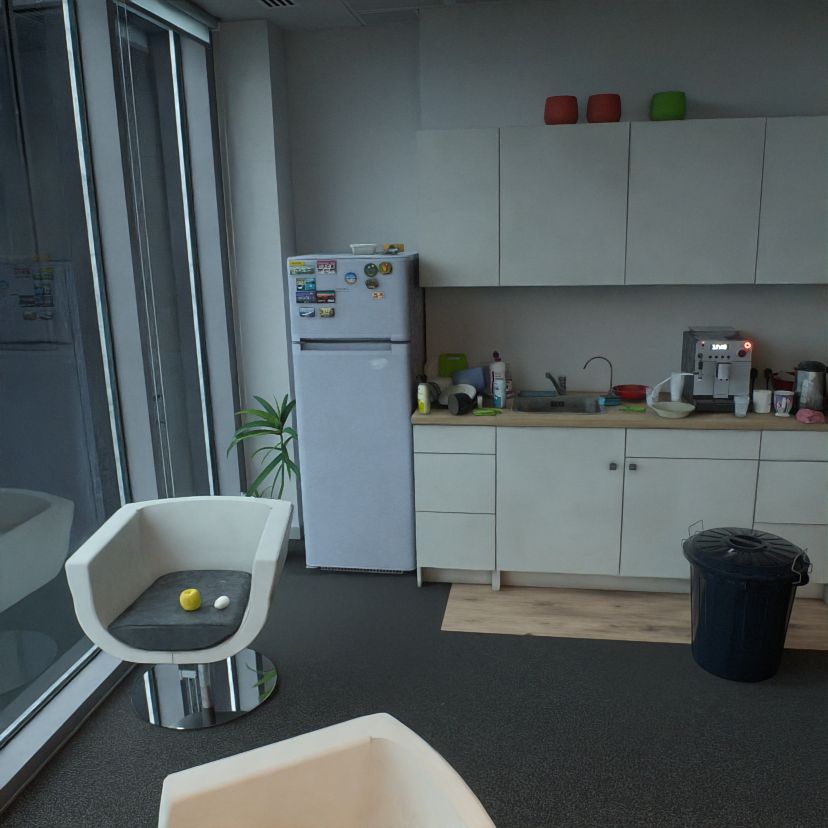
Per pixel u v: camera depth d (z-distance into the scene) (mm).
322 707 2918
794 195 3412
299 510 4518
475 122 3843
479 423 3585
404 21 3975
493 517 3699
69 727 2763
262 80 3918
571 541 3666
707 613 2996
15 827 2332
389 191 4229
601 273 3630
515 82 3767
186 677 3115
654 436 3480
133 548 3046
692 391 3653
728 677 3006
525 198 3601
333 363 3751
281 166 4108
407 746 1640
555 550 3690
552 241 3629
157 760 2635
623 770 2531
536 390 4130
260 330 4251
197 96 3879
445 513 3733
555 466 3588
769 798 2379
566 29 3672
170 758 2644
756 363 3914
